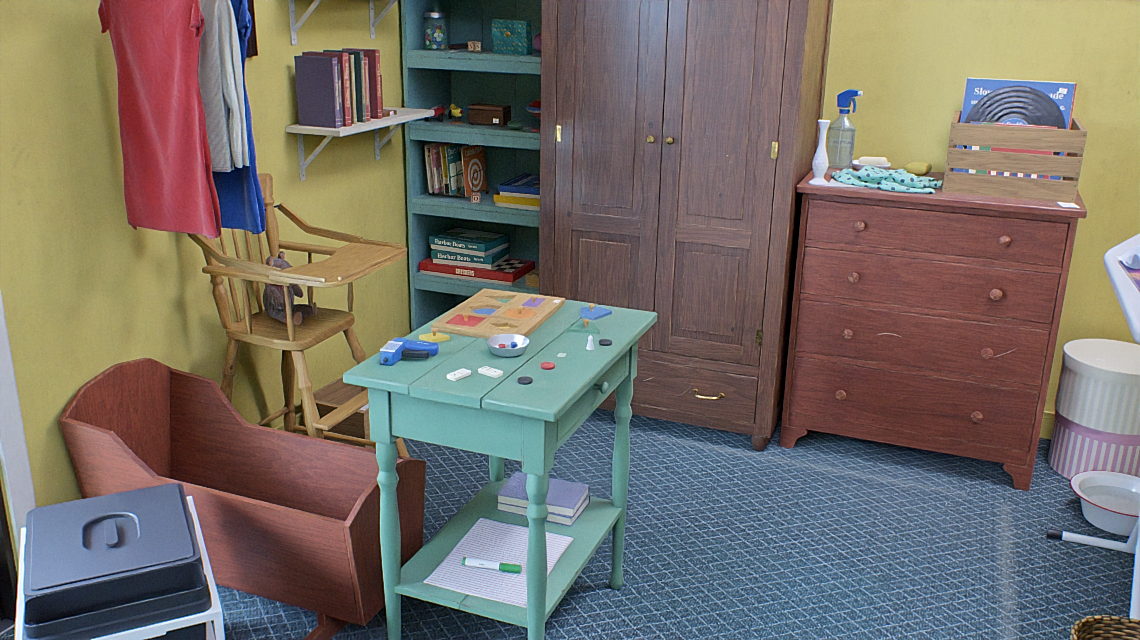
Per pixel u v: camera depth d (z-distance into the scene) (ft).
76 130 7.767
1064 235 9.452
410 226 12.534
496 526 7.875
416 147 12.370
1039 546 9.244
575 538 7.745
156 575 6.263
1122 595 8.518
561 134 10.790
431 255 12.660
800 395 10.886
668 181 10.489
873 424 10.670
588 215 10.941
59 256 7.774
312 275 8.487
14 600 7.812
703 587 8.520
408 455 10.077
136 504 7.011
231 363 9.183
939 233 9.869
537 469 6.305
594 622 8.028
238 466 8.722
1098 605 8.373
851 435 10.799
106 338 8.321
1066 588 8.603
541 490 6.372
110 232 8.212
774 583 8.596
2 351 7.360
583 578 8.617
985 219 9.674
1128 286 7.382
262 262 9.569
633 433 11.405
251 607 8.137
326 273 8.552
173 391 8.862
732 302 10.609
